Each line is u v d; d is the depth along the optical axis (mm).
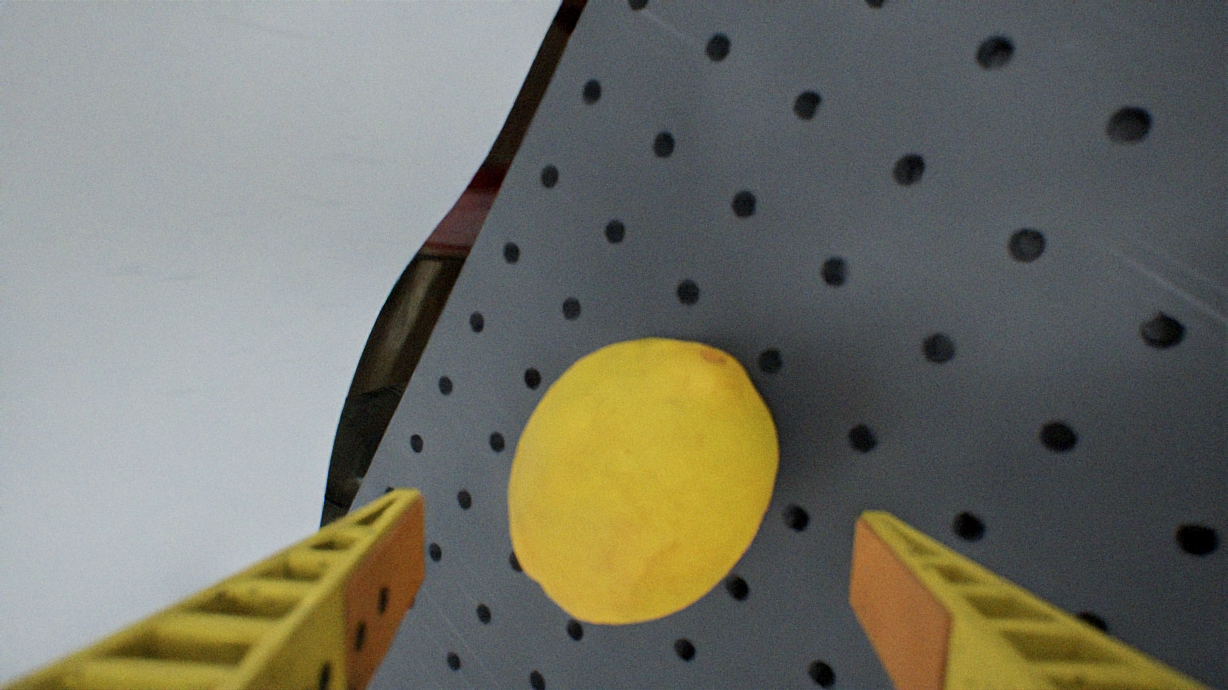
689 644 206
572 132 204
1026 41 141
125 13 134
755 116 173
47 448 199
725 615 191
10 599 211
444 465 246
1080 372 141
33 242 157
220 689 73
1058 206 141
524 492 158
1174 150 130
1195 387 132
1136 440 137
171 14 139
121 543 231
